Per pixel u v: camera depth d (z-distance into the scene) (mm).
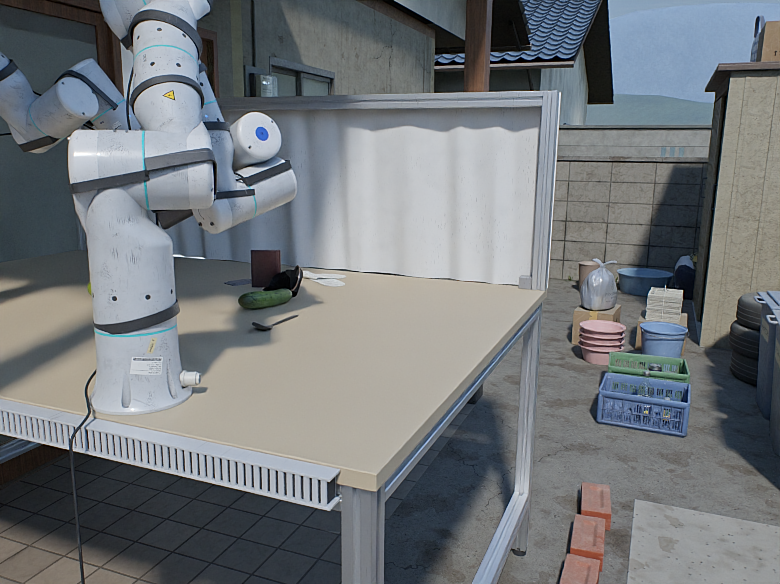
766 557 2167
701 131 8584
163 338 1046
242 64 3715
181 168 990
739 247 4335
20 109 1532
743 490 2603
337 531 2286
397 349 1379
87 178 958
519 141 1988
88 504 2441
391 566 2098
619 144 8978
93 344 1388
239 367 1253
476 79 3157
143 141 985
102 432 976
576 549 2097
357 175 2199
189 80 1071
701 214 6283
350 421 1010
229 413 1035
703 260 5101
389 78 5898
